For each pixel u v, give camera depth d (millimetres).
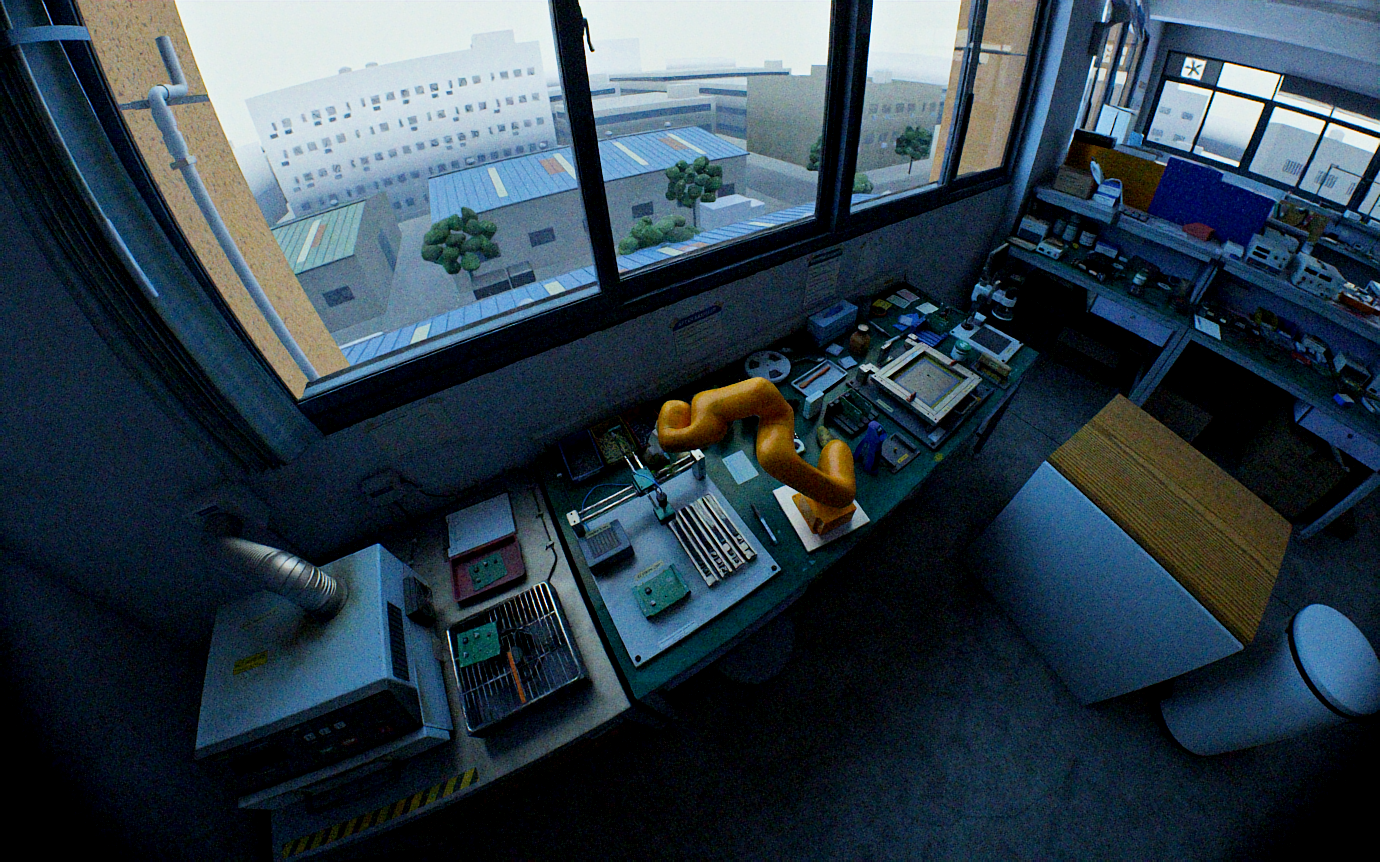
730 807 902
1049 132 2240
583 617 876
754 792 936
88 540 503
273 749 407
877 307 1877
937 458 1173
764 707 1157
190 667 725
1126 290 1877
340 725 472
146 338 457
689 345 1413
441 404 989
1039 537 1144
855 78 1244
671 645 787
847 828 822
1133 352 2347
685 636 803
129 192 396
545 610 875
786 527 1031
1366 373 973
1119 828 619
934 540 1627
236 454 636
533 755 618
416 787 531
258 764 387
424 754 588
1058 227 2521
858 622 1379
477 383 1025
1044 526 1122
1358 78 2140
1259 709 537
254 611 583
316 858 405
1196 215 1811
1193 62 3886
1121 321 1883
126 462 538
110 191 362
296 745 429
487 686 716
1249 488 1440
